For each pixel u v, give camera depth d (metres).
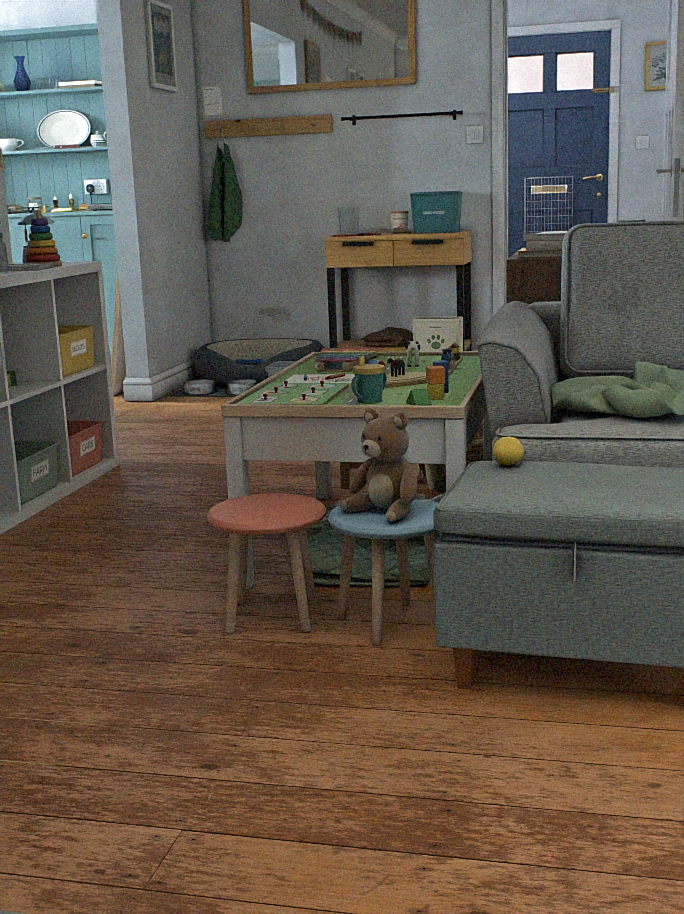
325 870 1.629
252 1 5.838
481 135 5.739
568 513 2.029
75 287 4.017
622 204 7.940
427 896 1.560
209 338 6.301
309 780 1.881
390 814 1.769
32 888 1.613
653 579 1.999
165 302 5.655
